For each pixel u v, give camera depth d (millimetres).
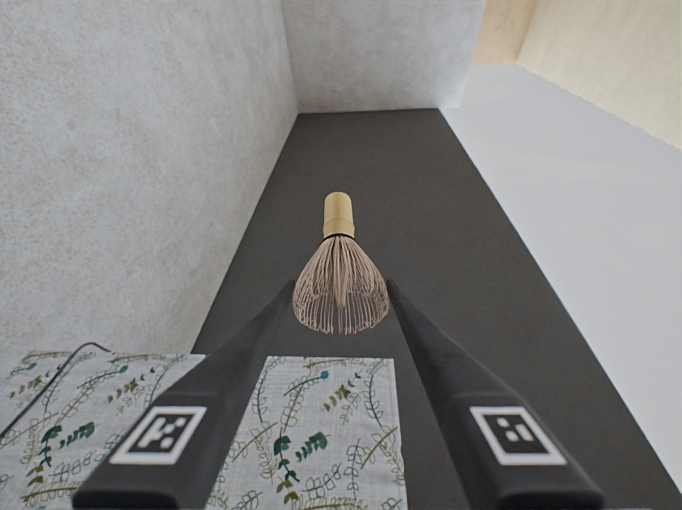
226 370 76
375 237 1766
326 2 2703
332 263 174
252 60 1995
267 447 397
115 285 867
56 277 696
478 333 1260
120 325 885
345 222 189
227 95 1614
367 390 446
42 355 519
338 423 414
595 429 974
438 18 2753
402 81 3190
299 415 425
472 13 2712
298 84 3266
